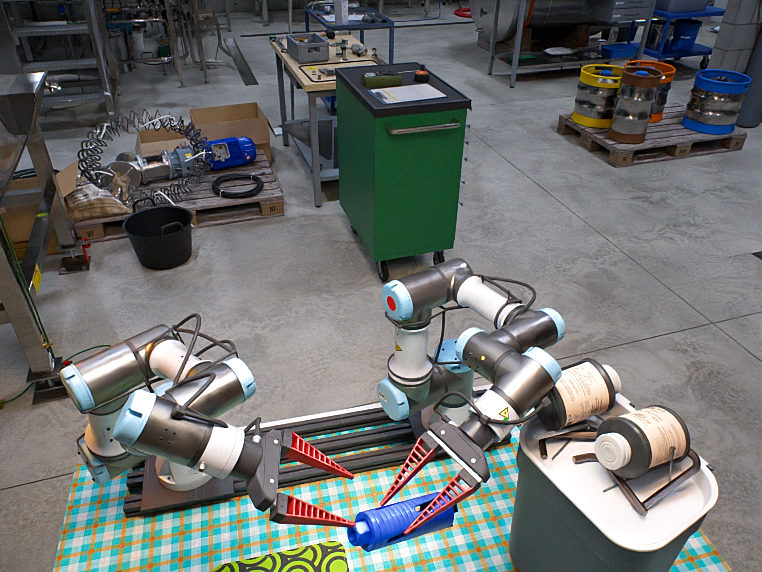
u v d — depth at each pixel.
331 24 4.607
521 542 1.044
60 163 4.400
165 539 1.160
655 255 3.411
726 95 4.445
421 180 2.852
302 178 4.224
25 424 2.329
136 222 3.302
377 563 1.124
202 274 3.207
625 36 7.756
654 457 0.836
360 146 2.906
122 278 3.168
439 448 0.859
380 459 1.286
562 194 4.051
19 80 2.569
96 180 3.591
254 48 7.318
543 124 5.185
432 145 2.767
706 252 3.443
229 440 0.709
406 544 1.156
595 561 0.860
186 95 5.761
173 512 1.209
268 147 4.354
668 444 0.851
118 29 6.609
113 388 0.911
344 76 2.985
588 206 3.908
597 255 3.405
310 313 2.932
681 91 6.019
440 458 1.327
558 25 6.707
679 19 6.649
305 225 3.662
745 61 5.065
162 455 0.685
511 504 1.232
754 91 4.994
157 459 1.212
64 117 5.218
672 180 4.255
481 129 5.069
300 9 9.426
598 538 0.831
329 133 4.391
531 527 0.992
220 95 5.771
